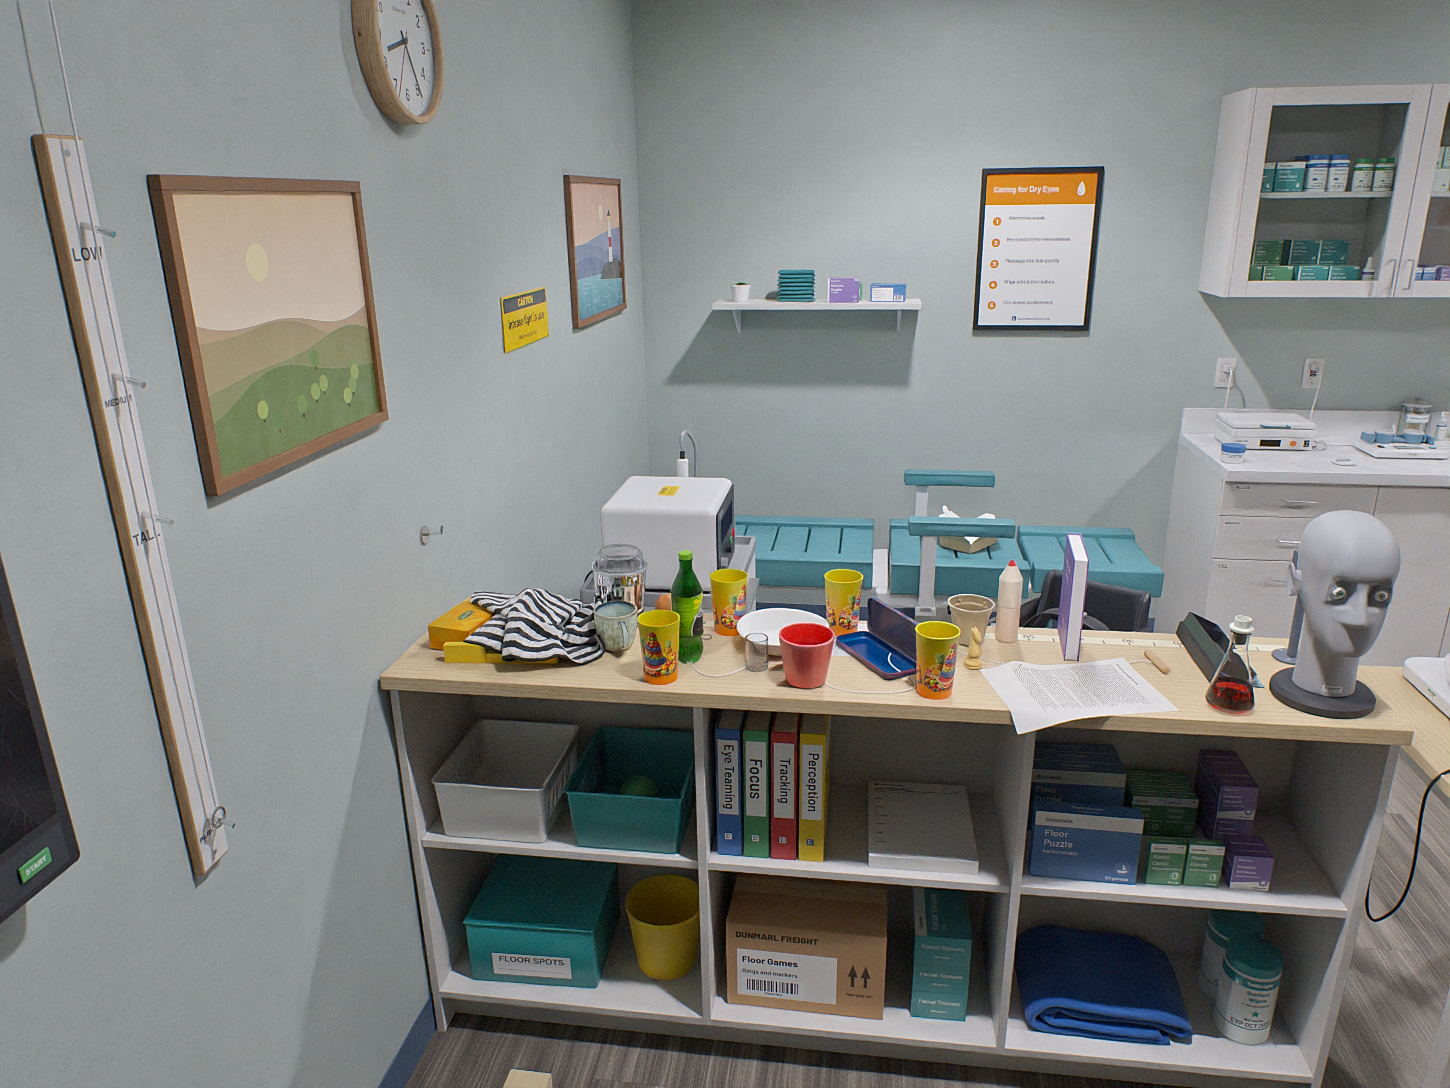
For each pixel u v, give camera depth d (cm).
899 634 201.4
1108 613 298.0
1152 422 396.9
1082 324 387.8
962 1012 213.1
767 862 204.0
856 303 380.0
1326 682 176.0
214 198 142.6
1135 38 355.2
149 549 131.2
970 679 190.9
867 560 355.4
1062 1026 209.1
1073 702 181.4
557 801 218.7
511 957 224.4
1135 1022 207.3
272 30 156.6
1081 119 366.1
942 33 363.7
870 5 364.1
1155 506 407.4
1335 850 192.9
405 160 202.3
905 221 386.3
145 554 130.5
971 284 390.2
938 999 212.9
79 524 121.6
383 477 197.6
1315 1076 198.4
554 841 211.9
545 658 196.1
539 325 284.7
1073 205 374.7
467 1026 230.1
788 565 359.0
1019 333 393.5
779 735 195.7
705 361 415.2
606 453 362.6
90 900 125.1
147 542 130.8
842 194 386.5
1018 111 368.3
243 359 150.5
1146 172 368.5
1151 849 192.8
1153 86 359.2
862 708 183.4
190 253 138.0
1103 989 213.0
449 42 220.7
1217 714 176.3
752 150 386.1
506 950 224.0
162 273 134.4
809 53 372.2
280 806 165.9
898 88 371.7
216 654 148.3
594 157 335.2
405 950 213.6
